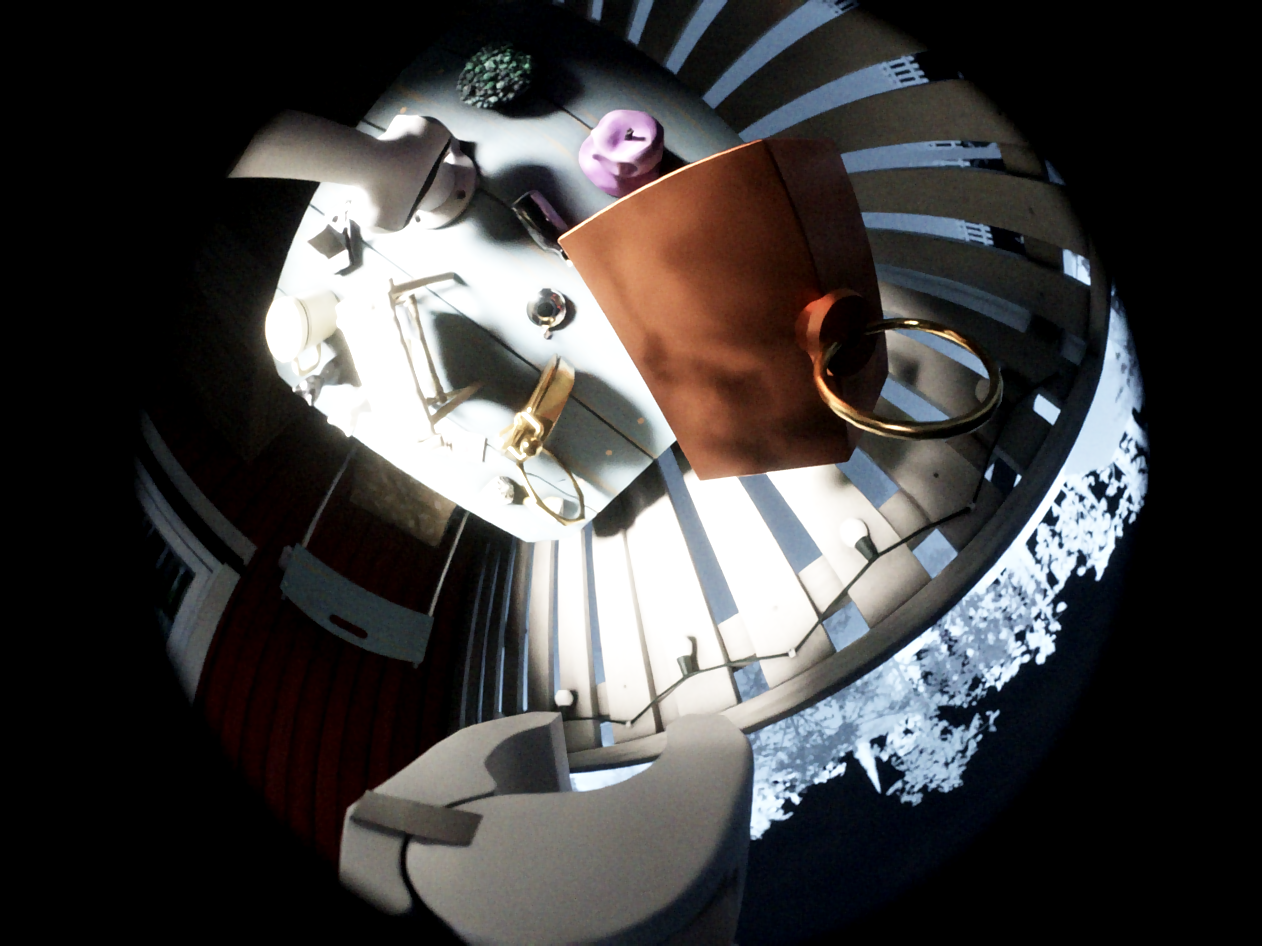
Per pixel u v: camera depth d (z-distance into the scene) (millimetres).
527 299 348
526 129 218
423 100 147
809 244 101
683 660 397
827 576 371
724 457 206
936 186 219
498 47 107
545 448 462
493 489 456
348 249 237
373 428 393
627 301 147
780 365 148
